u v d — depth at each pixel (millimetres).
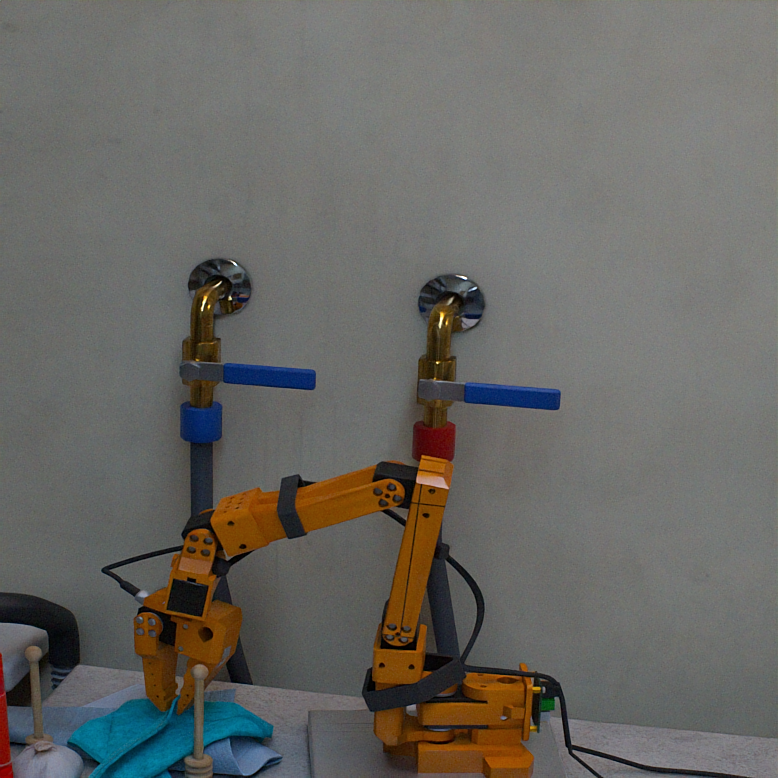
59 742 1483
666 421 1558
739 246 1500
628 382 1554
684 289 1520
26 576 1720
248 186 1561
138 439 1654
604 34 1467
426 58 1499
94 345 1633
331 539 1649
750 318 1517
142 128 1563
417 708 1458
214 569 1408
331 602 1669
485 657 1658
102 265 1608
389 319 1575
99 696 1593
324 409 1612
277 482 1642
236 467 1644
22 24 1553
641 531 1593
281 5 1507
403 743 1474
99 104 1563
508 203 1525
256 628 1691
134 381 1637
